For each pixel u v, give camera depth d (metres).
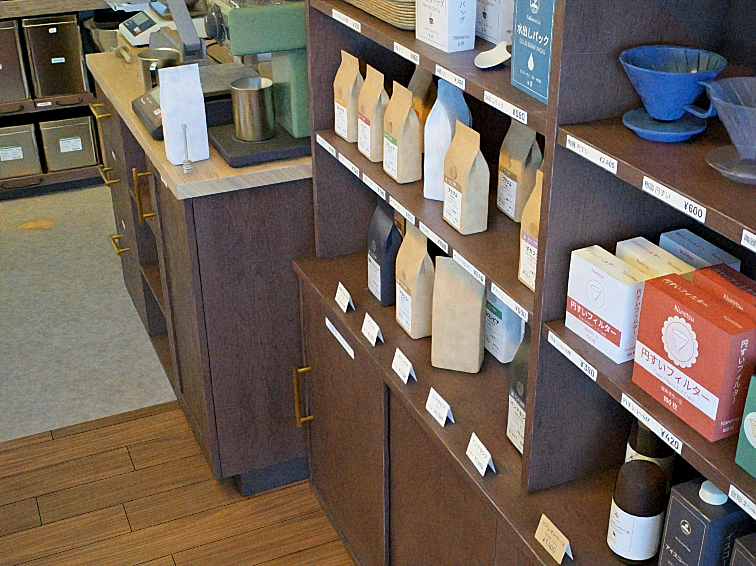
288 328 2.421
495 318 1.799
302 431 2.576
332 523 2.381
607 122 1.233
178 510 2.549
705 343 1.084
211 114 2.395
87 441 2.814
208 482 2.647
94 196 4.415
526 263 1.430
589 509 1.461
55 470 2.700
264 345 2.413
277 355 2.442
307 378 2.343
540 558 1.373
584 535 1.412
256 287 2.334
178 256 2.411
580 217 1.300
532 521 1.440
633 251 1.290
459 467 1.566
